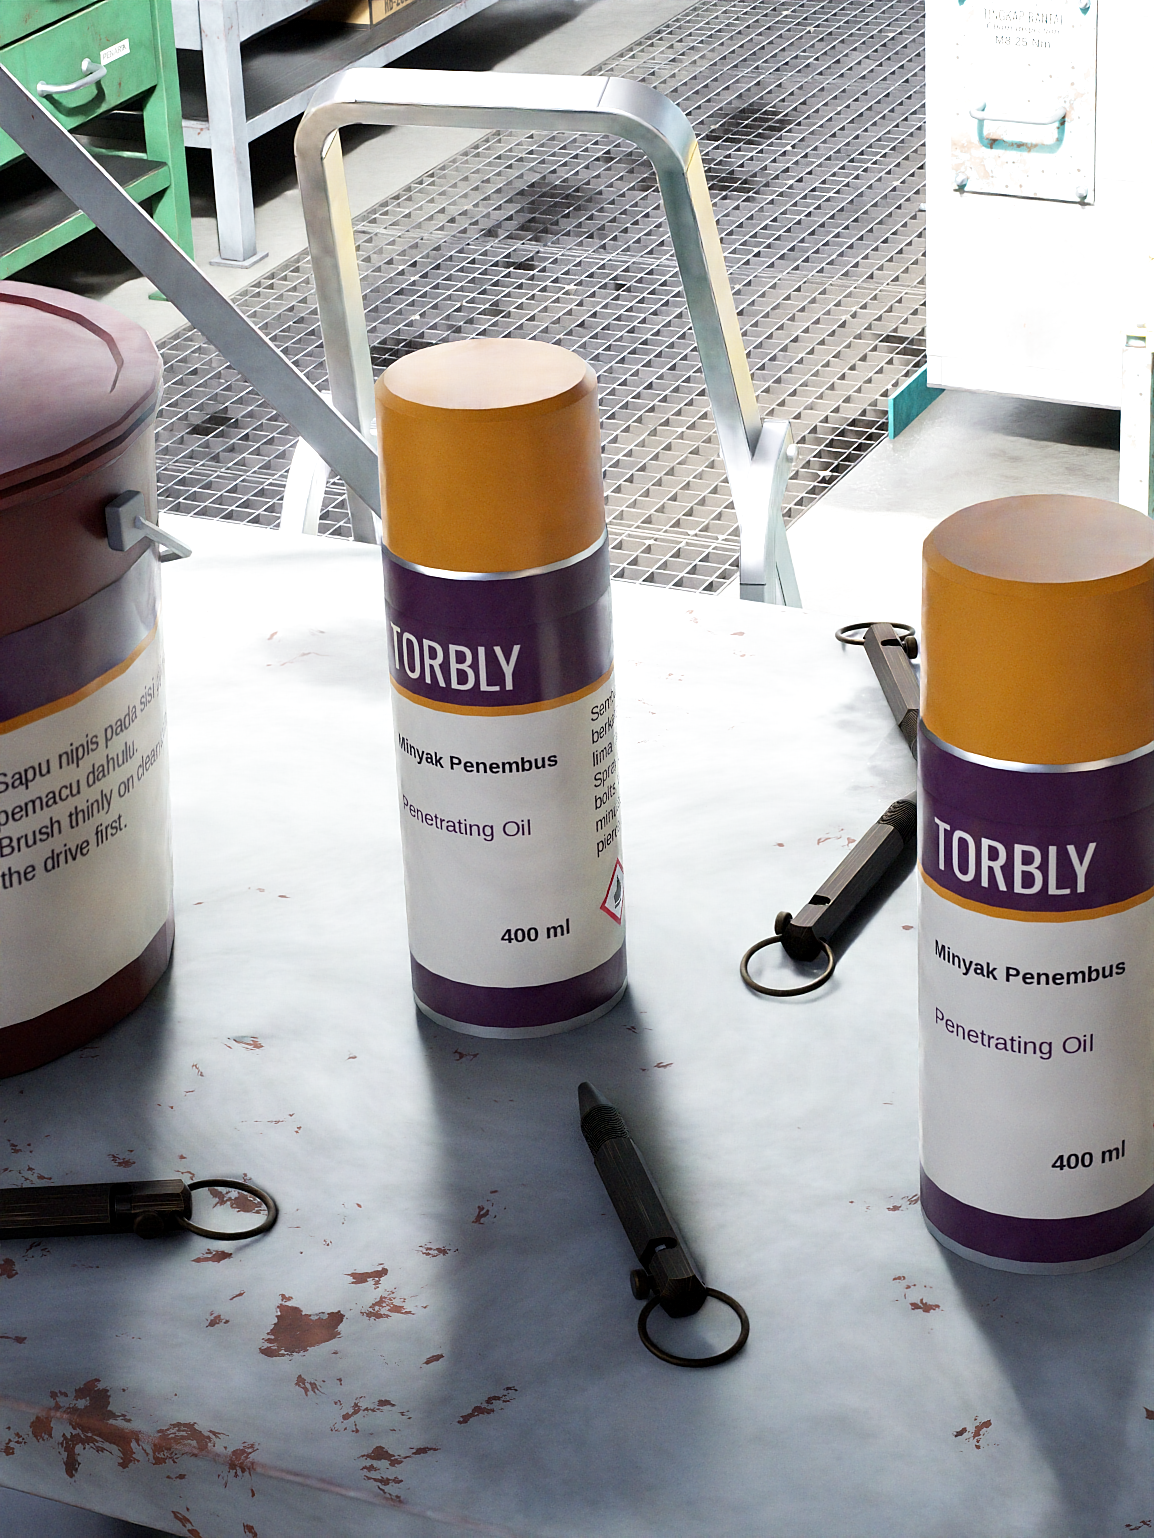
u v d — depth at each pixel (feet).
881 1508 3.100
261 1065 3.775
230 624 4.740
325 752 4.403
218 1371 3.312
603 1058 3.758
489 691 3.632
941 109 15.210
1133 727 3.179
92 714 3.683
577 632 3.640
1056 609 3.112
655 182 19.336
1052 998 3.265
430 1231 3.495
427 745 3.687
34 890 3.696
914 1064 3.722
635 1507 3.116
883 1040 3.766
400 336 17.498
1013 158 15.140
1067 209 15.154
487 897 3.732
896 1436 3.186
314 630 4.712
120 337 3.801
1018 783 3.183
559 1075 3.733
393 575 3.641
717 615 4.700
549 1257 3.448
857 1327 3.329
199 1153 3.633
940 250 15.468
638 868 4.113
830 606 14.458
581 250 18.380
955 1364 3.274
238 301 17.961
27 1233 3.504
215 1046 3.812
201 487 15.848
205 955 3.981
